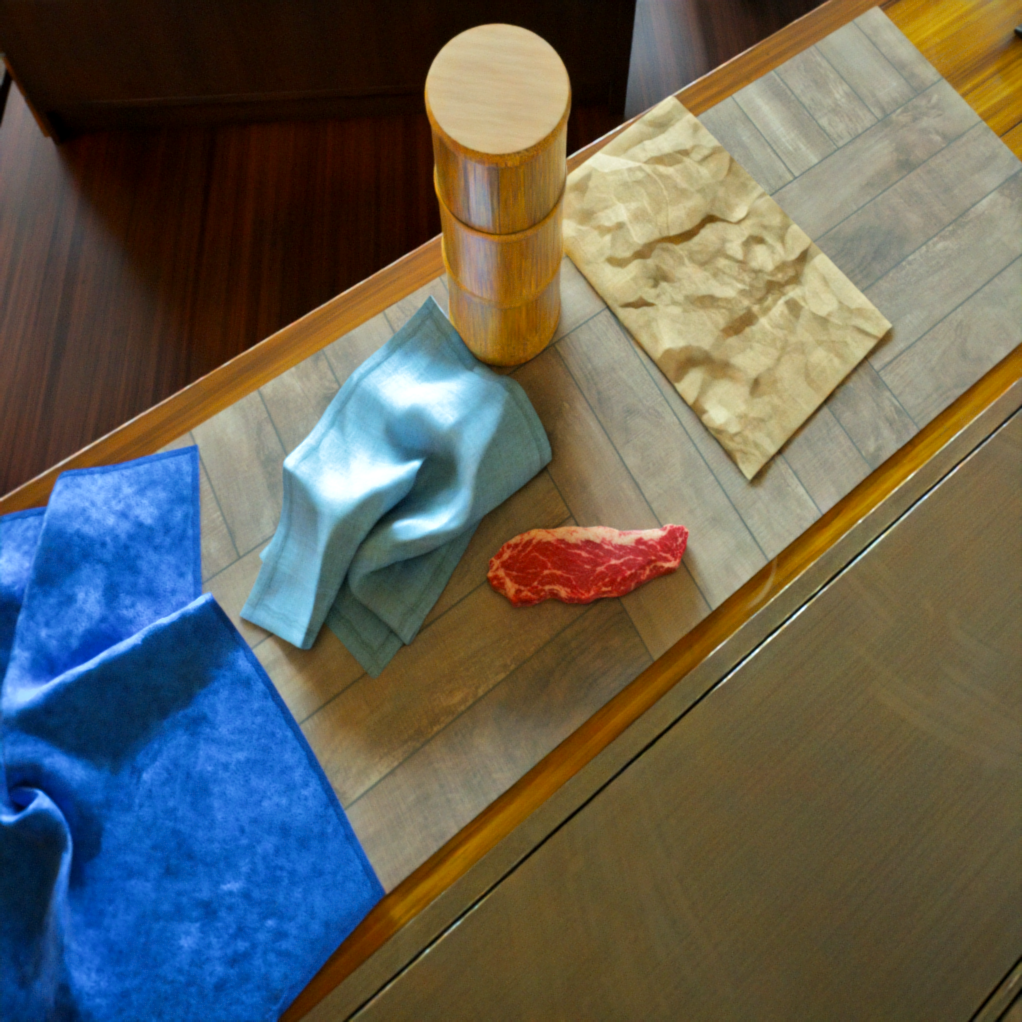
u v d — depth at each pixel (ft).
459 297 2.058
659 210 2.422
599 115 7.011
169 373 5.815
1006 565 2.044
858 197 2.489
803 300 2.323
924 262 2.405
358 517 1.876
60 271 6.099
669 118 2.571
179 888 1.660
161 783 1.735
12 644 1.830
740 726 1.854
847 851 1.764
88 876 1.659
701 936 1.685
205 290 6.103
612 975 1.649
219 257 6.226
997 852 1.779
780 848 1.759
